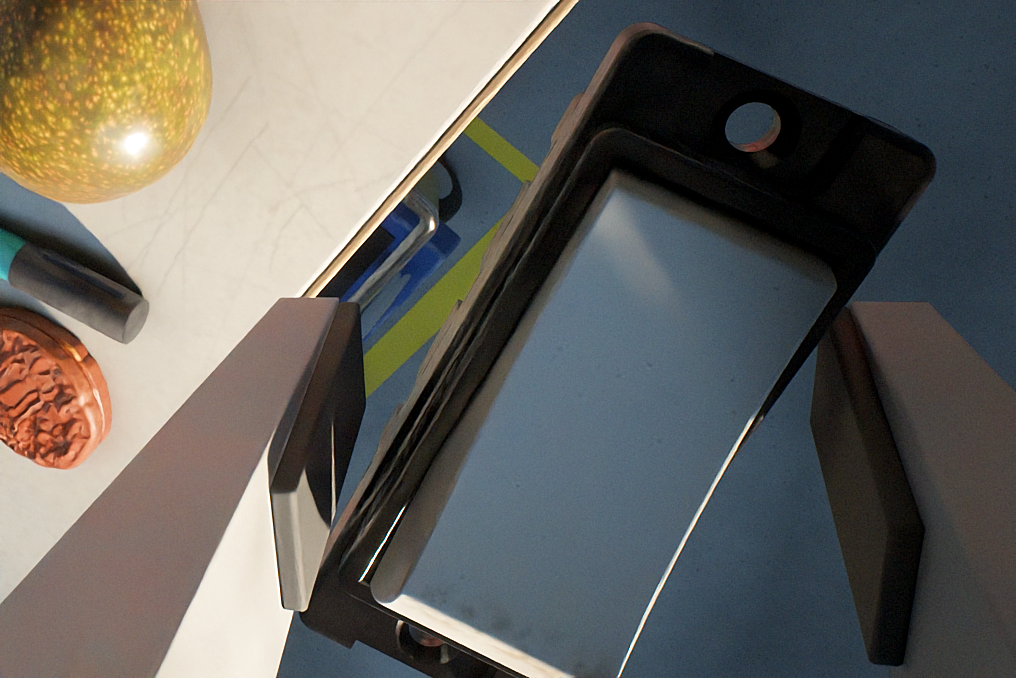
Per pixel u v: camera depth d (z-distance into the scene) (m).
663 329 0.097
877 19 1.100
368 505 0.116
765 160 0.100
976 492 0.081
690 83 0.097
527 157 1.355
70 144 0.341
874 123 0.095
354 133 0.377
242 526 0.091
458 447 0.104
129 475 0.096
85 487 0.548
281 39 0.374
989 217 1.132
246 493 0.092
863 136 0.095
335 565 0.119
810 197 0.098
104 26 0.331
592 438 0.099
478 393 0.106
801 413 1.332
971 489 0.081
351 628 0.121
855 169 0.096
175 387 0.481
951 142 1.118
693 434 0.098
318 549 0.107
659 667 1.625
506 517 0.100
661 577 0.098
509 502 0.100
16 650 0.077
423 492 0.109
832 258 0.098
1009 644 0.067
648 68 0.097
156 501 0.092
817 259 0.096
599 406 0.098
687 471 0.098
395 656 0.123
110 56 0.332
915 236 1.176
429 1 0.341
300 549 0.100
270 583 0.100
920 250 1.180
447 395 0.107
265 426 0.101
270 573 0.100
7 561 0.618
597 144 0.097
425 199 0.690
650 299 0.097
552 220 0.100
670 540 0.098
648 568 0.099
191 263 0.442
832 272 0.095
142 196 0.439
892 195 0.096
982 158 1.110
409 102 0.361
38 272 0.466
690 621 1.558
